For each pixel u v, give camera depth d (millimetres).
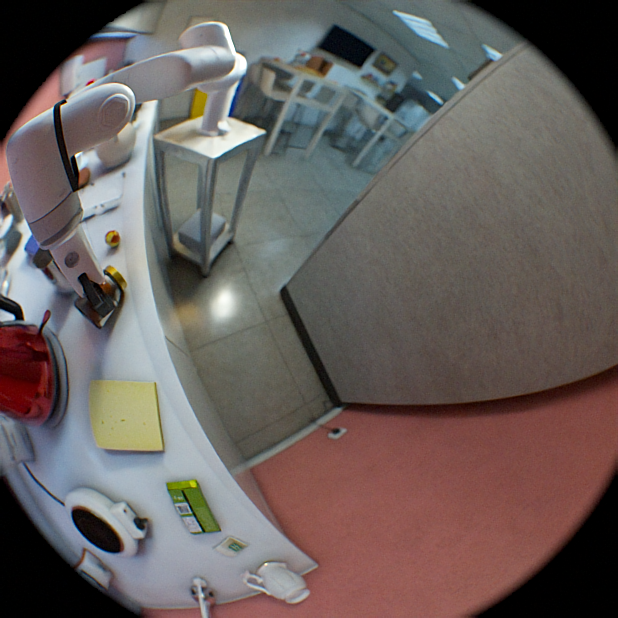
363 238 689
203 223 787
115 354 242
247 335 1228
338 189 2222
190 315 1108
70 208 88
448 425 556
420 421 690
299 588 113
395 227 570
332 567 199
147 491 178
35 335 112
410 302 617
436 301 537
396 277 633
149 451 215
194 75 116
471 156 291
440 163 368
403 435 665
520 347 333
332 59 1410
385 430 771
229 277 1295
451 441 470
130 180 330
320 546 283
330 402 1311
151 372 267
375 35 862
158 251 765
